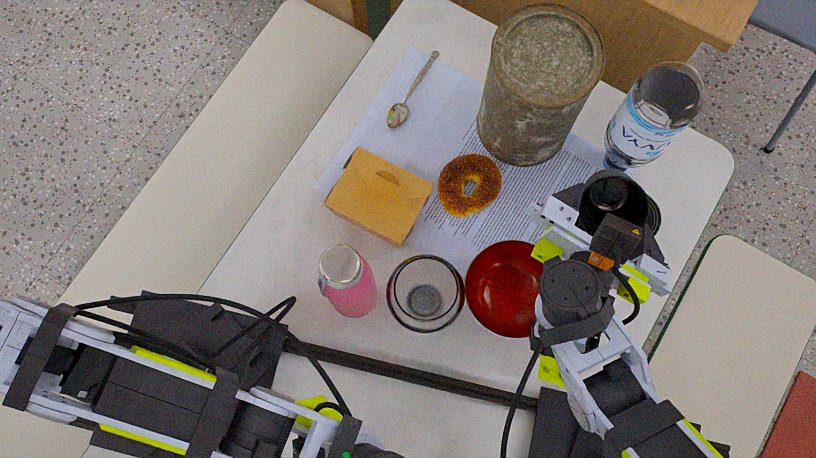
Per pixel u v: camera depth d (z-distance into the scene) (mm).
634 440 664
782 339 1290
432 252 1065
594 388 721
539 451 959
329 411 732
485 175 1067
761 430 1246
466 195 1089
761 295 1313
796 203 1768
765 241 1742
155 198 1380
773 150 1793
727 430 1247
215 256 1346
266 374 992
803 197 1772
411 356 1023
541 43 916
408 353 1024
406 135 1118
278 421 652
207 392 633
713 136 1820
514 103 913
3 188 1804
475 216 1080
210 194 1381
